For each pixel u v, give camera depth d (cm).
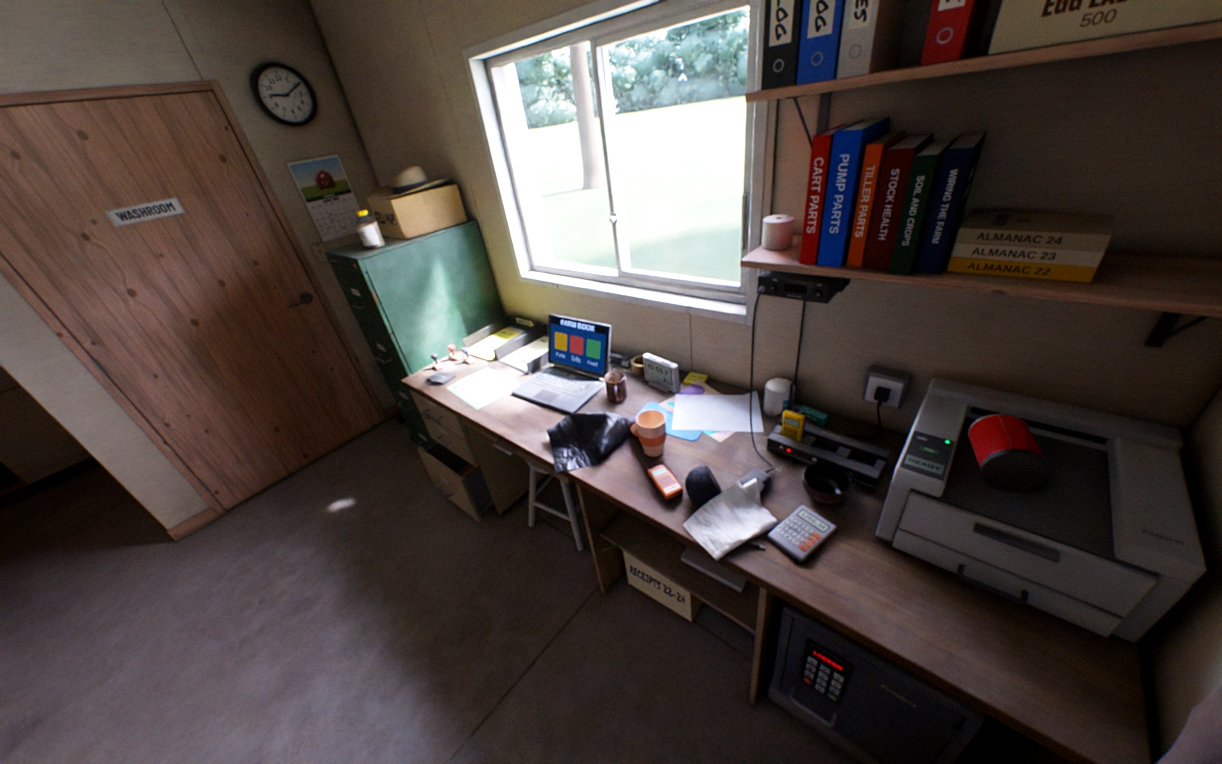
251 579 216.1
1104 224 78.5
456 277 223.8
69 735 166.0
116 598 218.1
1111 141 81.6
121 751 158.7
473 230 224.1
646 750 137.4
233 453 255.8
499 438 163.8
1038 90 84.3
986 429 93.0
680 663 156.9
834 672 111.9
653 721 143.5
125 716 169.0
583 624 173.7
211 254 226.0
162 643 193.3
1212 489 79.5
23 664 194.4
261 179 232.9
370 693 163.3
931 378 121.5
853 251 98.3
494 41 162.6
